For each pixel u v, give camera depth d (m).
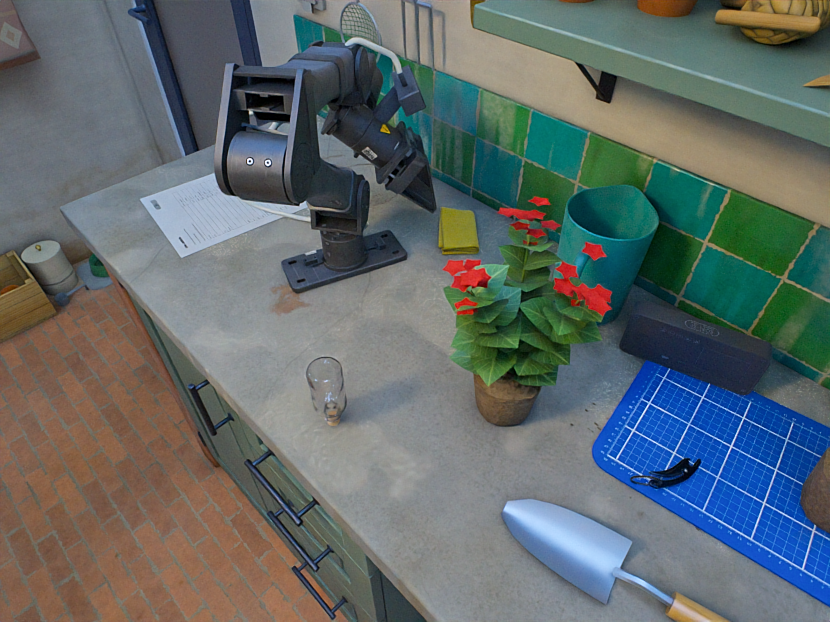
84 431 1.681
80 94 1.933
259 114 0.576
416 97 0.725
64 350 1.909
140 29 1.735
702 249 0.732
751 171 0.646
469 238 0.900
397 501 0.601
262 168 0.517
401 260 0.880
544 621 0.518
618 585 0.540
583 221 0.775
